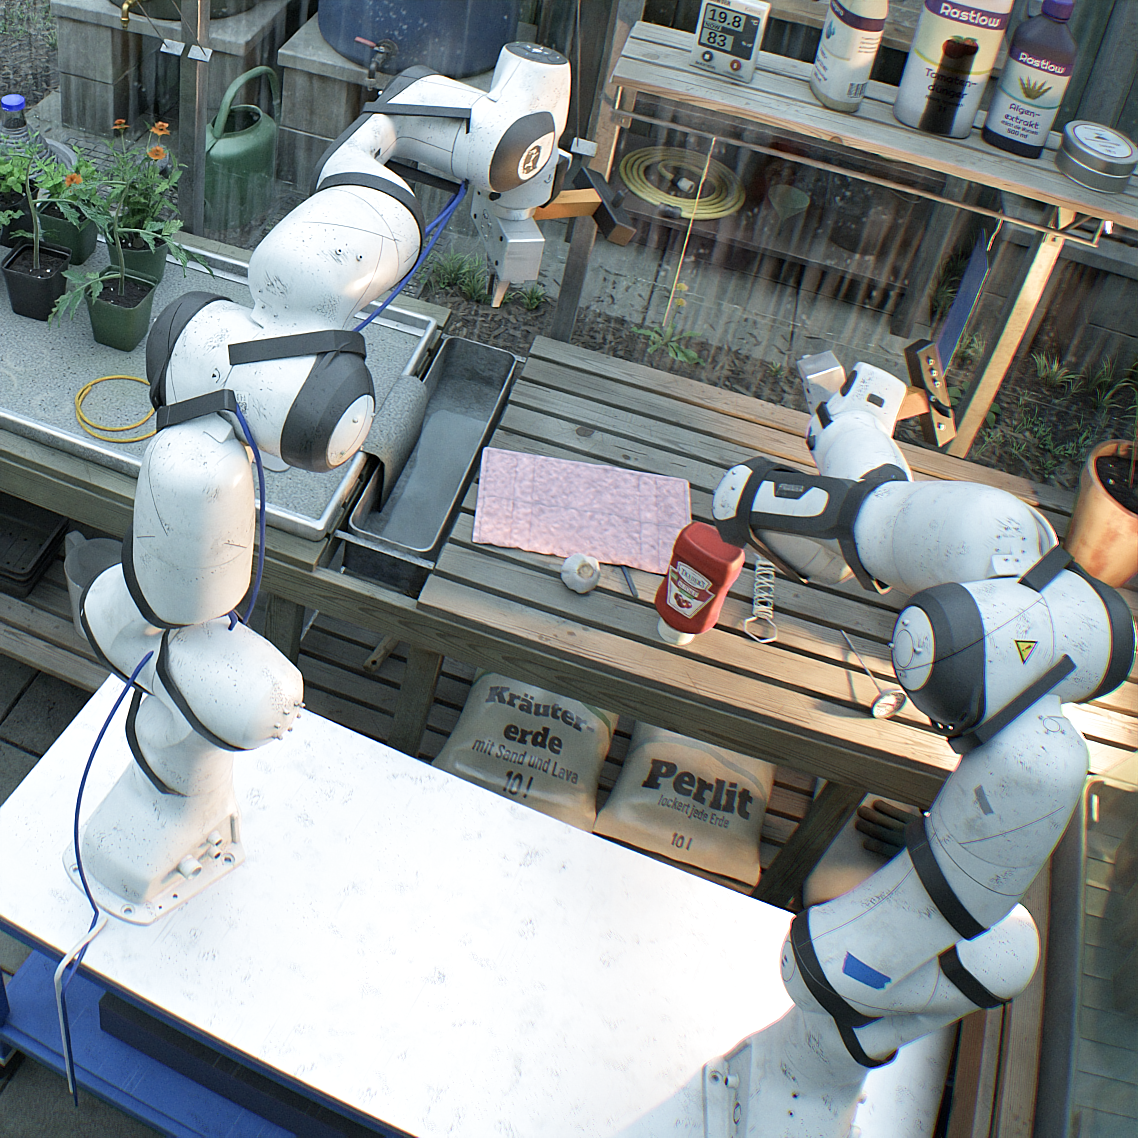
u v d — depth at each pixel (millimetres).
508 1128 1150
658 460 1785
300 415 1077
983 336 3230
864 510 1087
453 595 1591
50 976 1717
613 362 1967
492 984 1291
